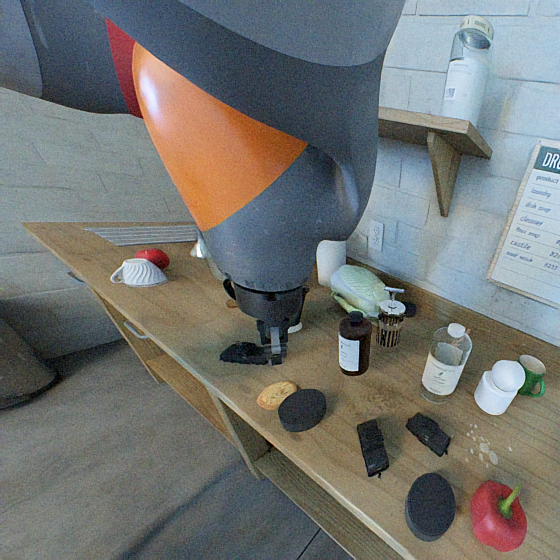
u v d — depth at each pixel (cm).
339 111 10.7
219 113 14.5
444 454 42.8
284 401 41.2
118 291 59.7
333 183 20.8
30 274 106.9
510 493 34.3
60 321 119.3
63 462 88.8
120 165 115.9
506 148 58.1
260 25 6.7
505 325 77.1
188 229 104.1
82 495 82.7
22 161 95.0
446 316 86.4
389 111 47.2
